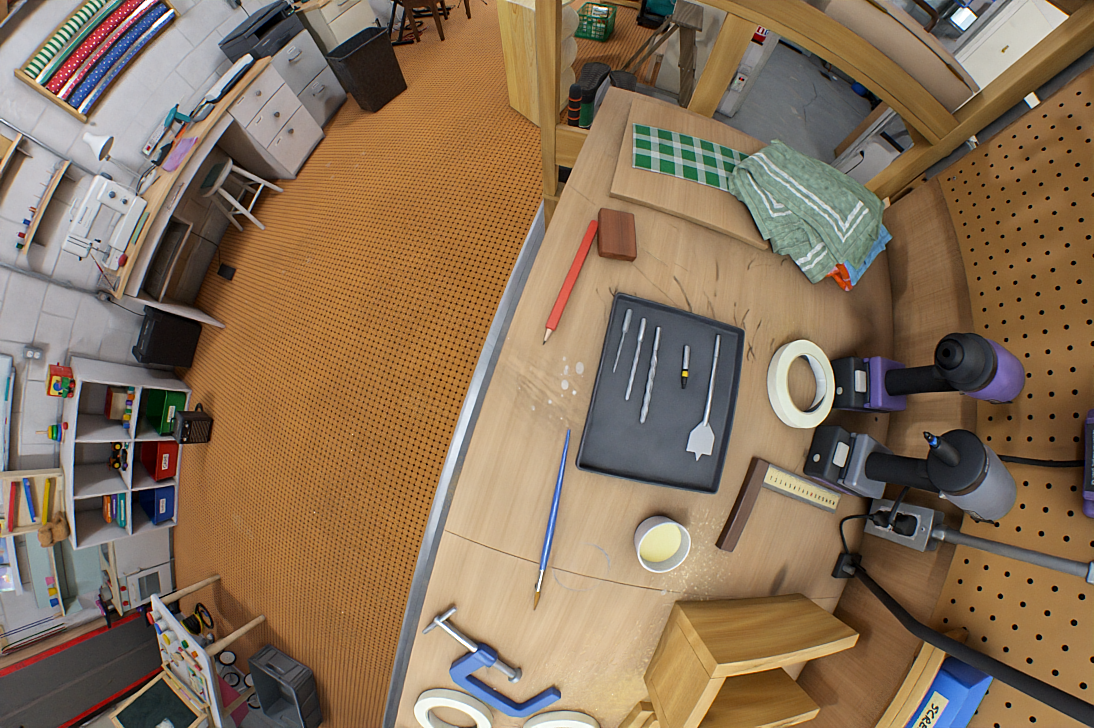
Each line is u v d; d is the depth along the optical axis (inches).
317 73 46.52
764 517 11.89
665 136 14.54
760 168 12.17
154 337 35.98
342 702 35.84
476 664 10.15
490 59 62.42
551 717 9.66
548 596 11.45
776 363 12.44
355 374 48.35
